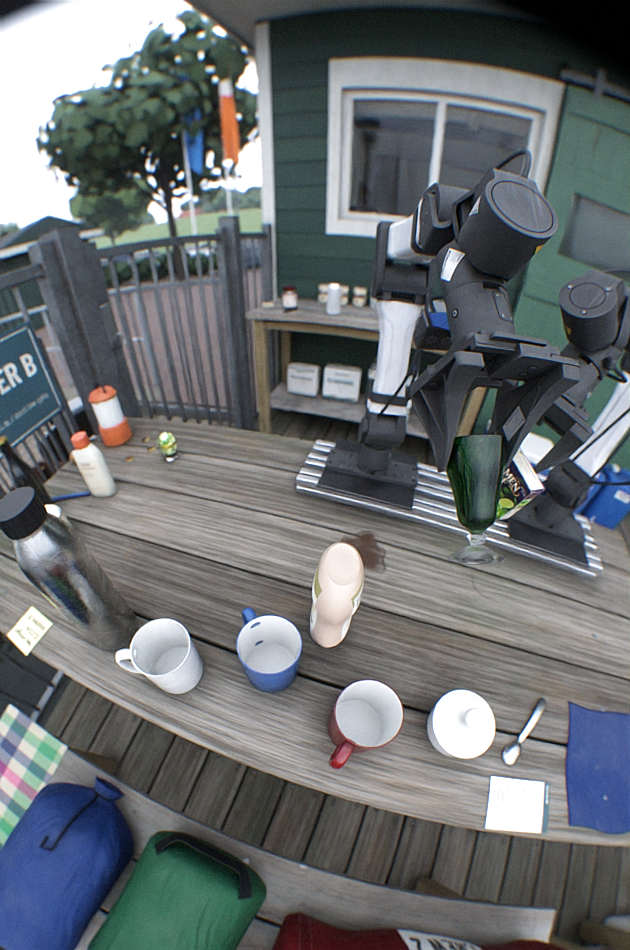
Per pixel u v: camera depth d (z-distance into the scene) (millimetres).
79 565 362
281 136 955
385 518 660
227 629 523
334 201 1200
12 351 601
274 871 519
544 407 215
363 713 432
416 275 375
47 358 743
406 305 410
